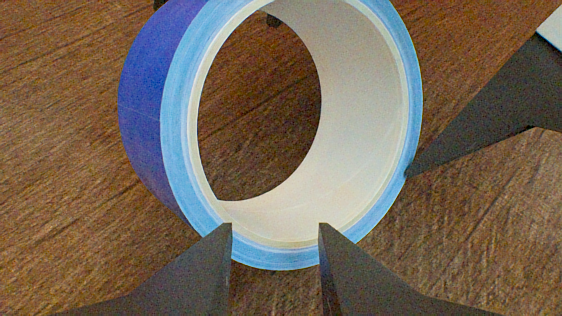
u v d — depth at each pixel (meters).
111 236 0.262
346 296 0.094
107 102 0.317
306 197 0.188
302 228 0.166
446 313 0.088
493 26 0.432
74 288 0.243
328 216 0.171
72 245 0.256
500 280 0.280
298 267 0.157
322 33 0.182
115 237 0.262
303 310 0.253
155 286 0.098
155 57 0.136
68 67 0.331
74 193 0.274
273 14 0.188
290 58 0.368
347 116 0.195
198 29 0.125
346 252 0.115
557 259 0.294
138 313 0.087
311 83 0.355
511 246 0.295
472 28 0.426
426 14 0.429
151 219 0.271
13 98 0.308
